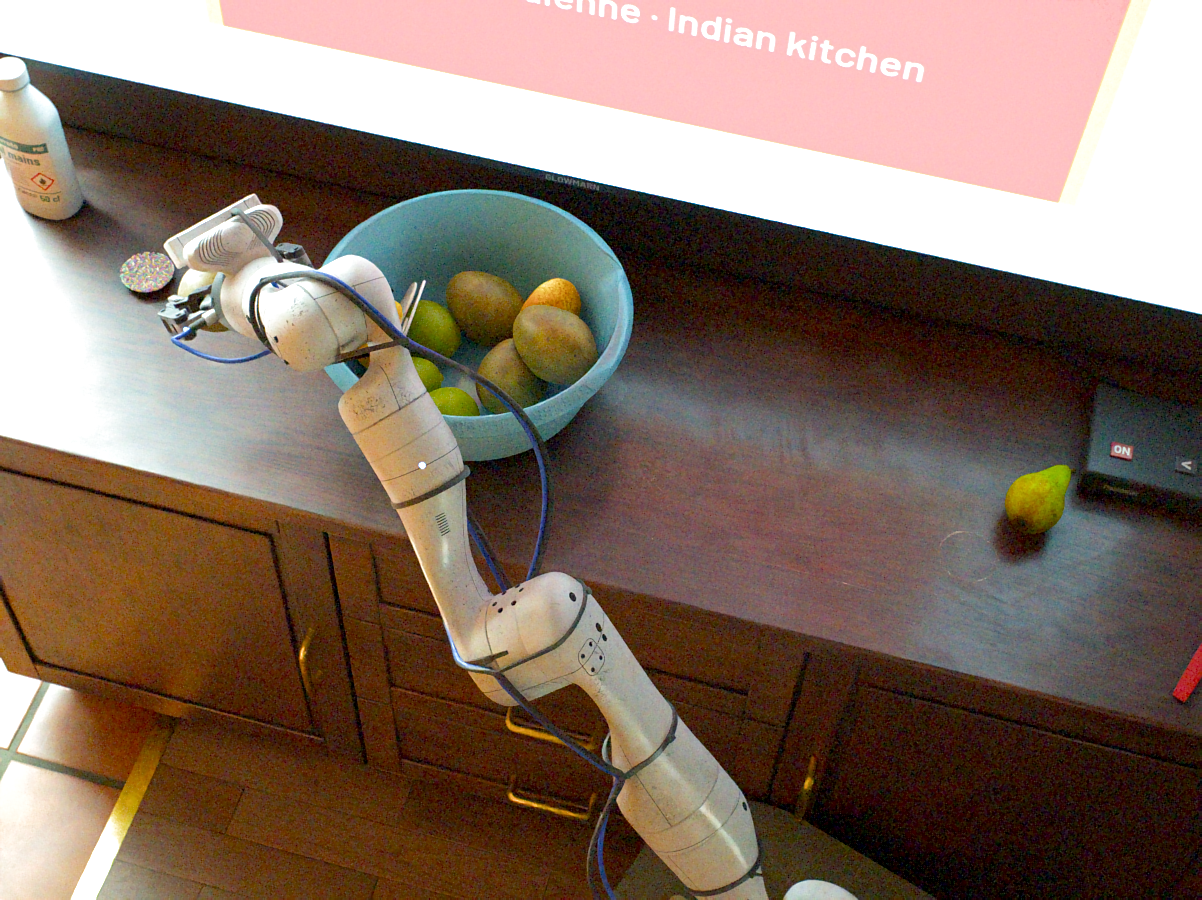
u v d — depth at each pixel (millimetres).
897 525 1739
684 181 1750
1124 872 1909
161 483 1750
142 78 1840
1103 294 1723
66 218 1936
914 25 1522
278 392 1809
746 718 1858
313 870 2236
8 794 2283
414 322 1796
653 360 1851
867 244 1754
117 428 1775
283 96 1805
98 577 1996
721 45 1597
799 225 1757
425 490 1385
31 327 1848
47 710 2356
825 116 1633
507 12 1634
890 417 1817
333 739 2185
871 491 1762
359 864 2243
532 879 2240
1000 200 1659
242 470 1750
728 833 1480
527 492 1746
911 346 1874
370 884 2228
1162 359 1861
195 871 2230
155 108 1965
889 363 1860
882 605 1684
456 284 1805
